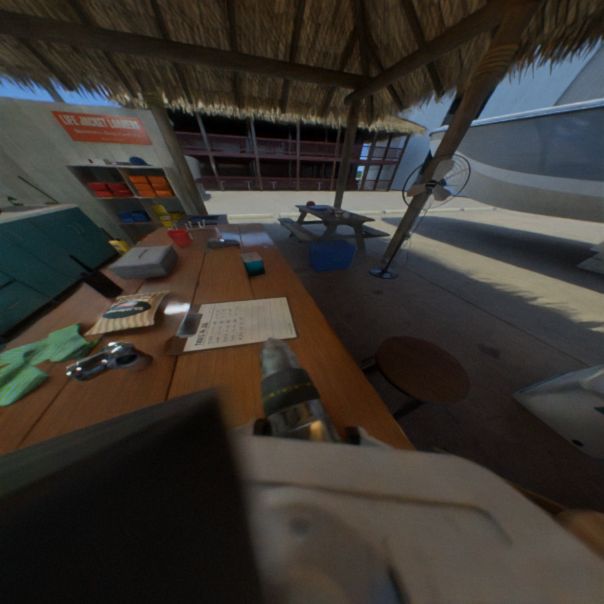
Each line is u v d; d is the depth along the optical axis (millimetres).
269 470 80
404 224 2270
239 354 408
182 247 986
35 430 281
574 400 852
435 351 696
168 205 3016
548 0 1270
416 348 707
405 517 63
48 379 351
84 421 293
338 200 3626
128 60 2073
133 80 2268
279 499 54
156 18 1735
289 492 56
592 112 1952
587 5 1216
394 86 2470
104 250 2491
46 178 2405
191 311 527
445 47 1489
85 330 460
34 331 454
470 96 1399
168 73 2239
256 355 407
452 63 1889
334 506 53
